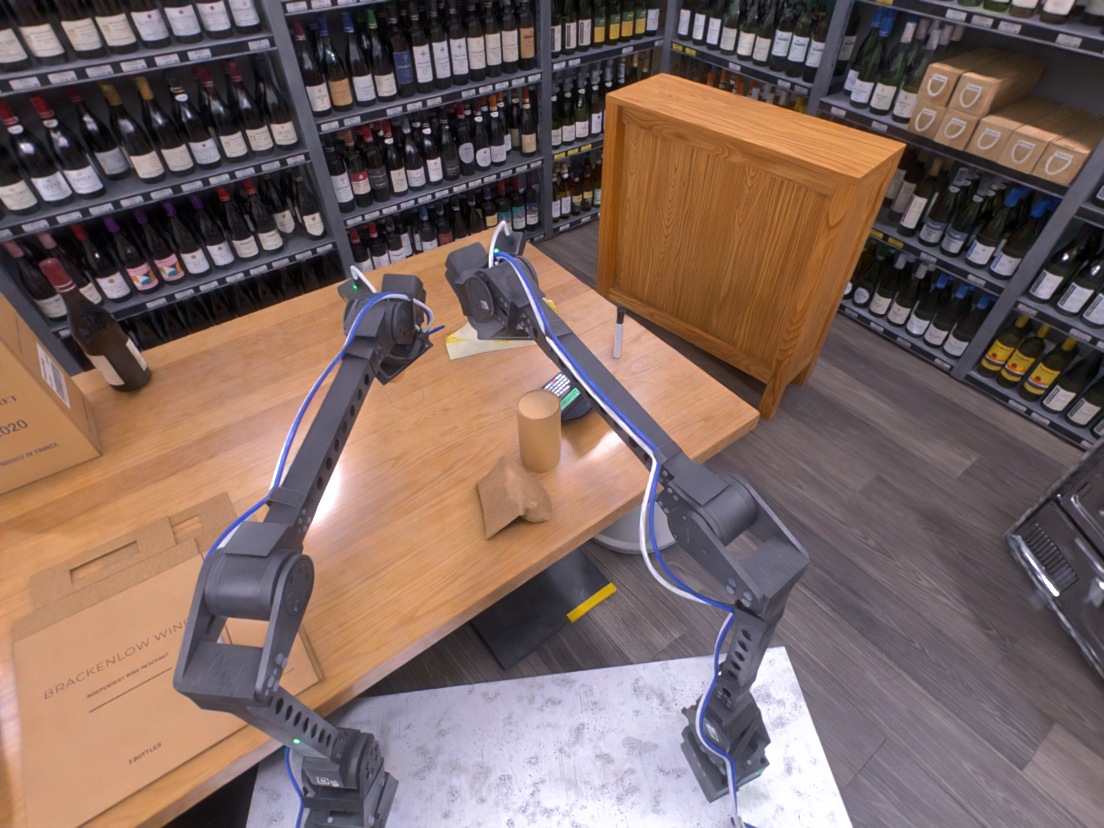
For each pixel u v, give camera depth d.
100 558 1.010
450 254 0.819
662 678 1.049
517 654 1.650
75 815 0.753
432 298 1.535
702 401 1.289
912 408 2.357
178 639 0.909
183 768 0.797
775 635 1.715
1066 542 1.697
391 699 1.019
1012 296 2.171
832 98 2.410
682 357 1.388
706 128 1.830
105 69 1.733
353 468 1.150
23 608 0.947
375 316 0.797
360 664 0.894
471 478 1.137
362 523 1.065
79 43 1.691
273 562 0.557
